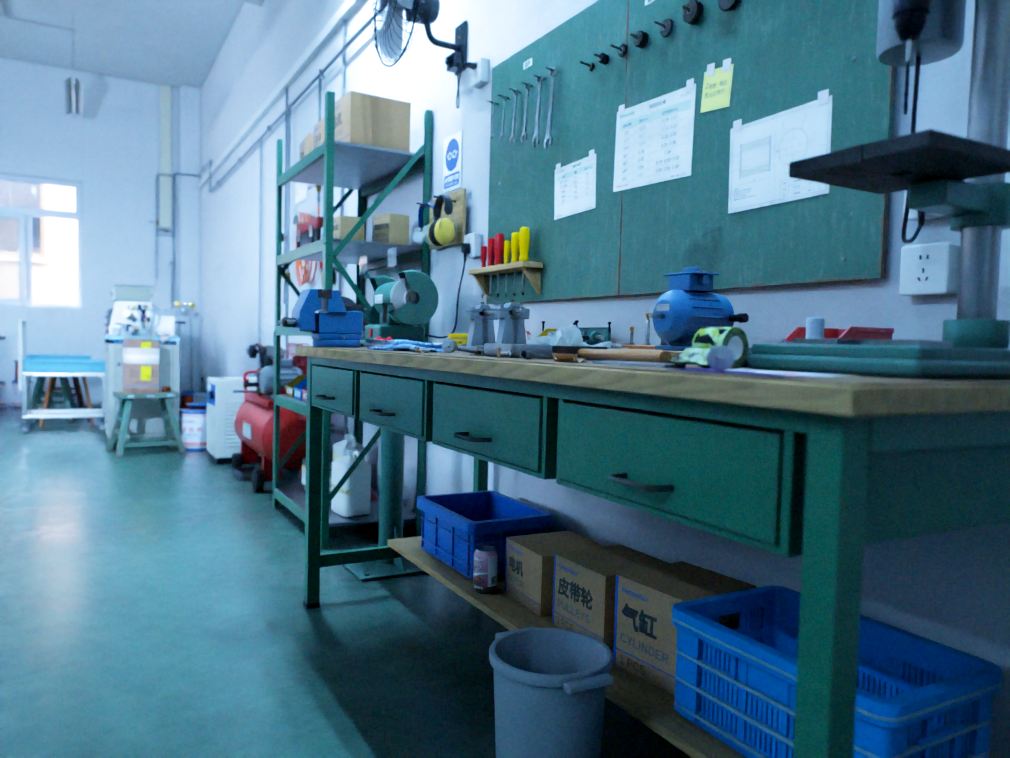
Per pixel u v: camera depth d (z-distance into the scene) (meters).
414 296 2.685
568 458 1.099
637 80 1.961
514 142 2.516
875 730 1.032
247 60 6.657
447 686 1.872
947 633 1.296
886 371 0.828
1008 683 1.211
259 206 6.072
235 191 7.184
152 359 5.381
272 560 2.884
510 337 1.972
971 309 1.031
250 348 4.663
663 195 1.874
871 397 0.679
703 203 1.754
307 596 2.381
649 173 1.918
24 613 2.281
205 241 8.894
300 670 1.940
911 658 1.257
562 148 2.266
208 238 8.687
